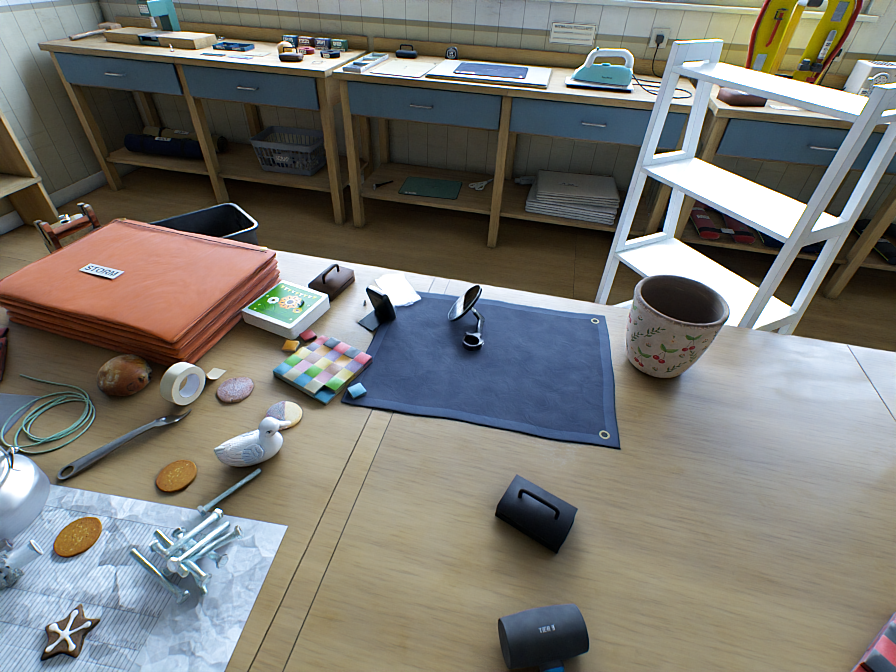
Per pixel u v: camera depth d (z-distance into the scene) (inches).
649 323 39.53
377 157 126.62
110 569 28.83
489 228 106.32
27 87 106.09
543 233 115.59
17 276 45.25
